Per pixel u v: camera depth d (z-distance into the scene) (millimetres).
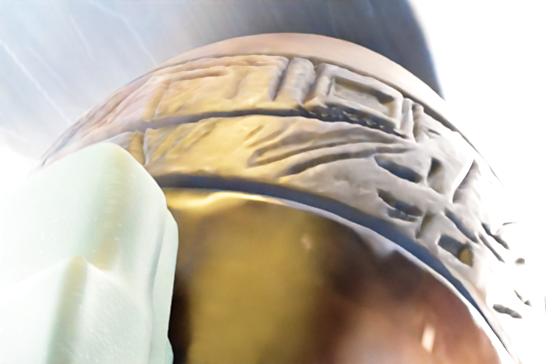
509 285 159
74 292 103
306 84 170
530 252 178
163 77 176
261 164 150
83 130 171
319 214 143
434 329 140
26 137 242
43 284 105
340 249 141
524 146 226
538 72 219
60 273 105
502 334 151
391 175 154
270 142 153
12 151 245
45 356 96
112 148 129
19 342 100
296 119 159
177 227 140
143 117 163
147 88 173
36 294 105
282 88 166
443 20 217
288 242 139
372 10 219
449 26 218
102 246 115
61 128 240
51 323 100
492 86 222
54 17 229
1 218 130
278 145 153
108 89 234
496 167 229
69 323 100
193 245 138
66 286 103
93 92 235
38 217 125
